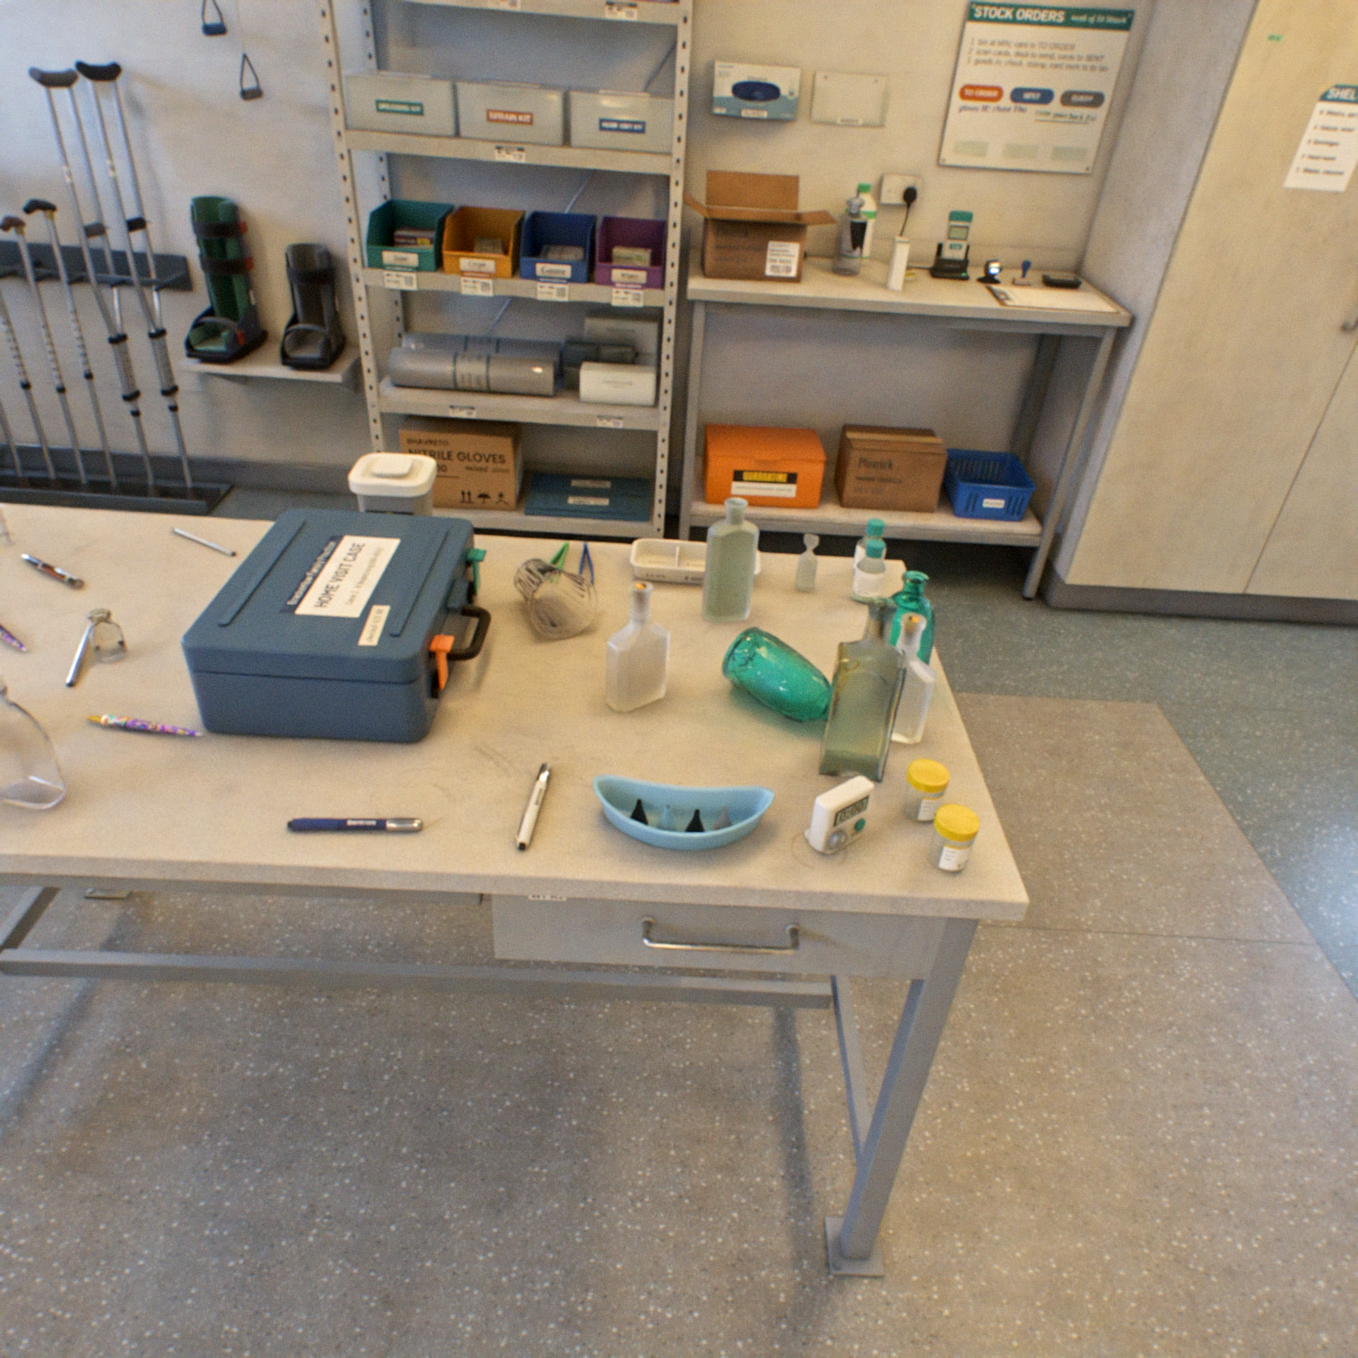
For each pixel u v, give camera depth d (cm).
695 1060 175.1
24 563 144.7
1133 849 227.7
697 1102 168.6
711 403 337.6
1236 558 302.5
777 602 149.7
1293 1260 154.4
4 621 132.1
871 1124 135.2
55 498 332.4
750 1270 147.3
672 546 157.8
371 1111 163.8
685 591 150.7
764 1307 143.3
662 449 303.5
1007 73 282.9
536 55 282.4
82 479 332.2
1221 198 247.3
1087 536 298.7
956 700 272.8
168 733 114.5
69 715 116.9
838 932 109.1
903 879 103.3
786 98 280.8
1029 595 321.4
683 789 107.4
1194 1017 190.2
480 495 317.4
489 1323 139.5
